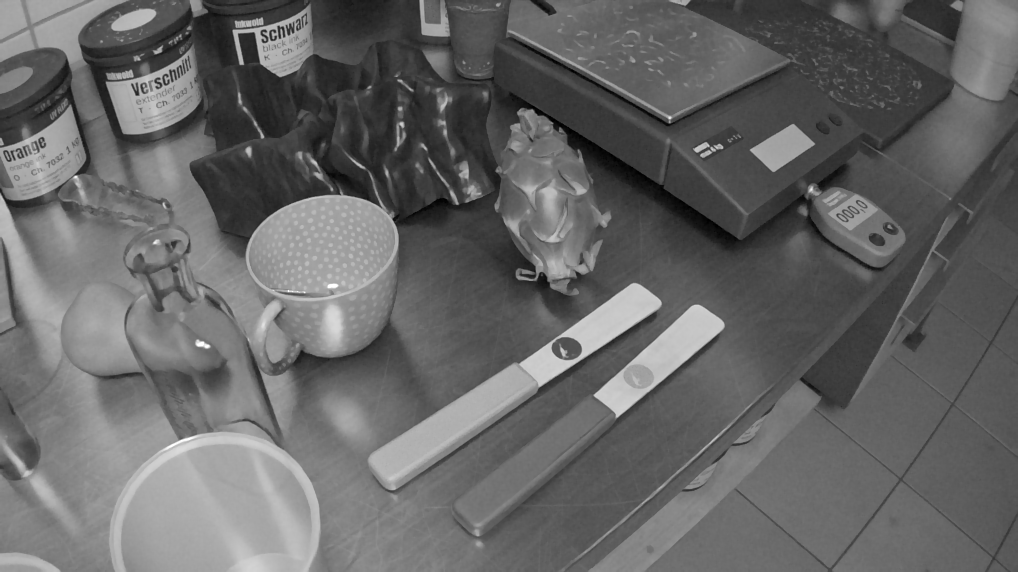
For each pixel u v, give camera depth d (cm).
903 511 138.1
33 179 60.7
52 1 63.5
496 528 42.4
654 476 44.8
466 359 51.1
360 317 46.6
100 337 44.8
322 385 49.4
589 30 70.4
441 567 40.6
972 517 135.5
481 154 62.9
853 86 77.3
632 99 61.9
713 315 53.1
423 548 41.4
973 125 76.5
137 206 62.6
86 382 48.8
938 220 65.6
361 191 58.4
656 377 49.2
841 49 84.1
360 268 53.9
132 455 44.8
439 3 78.5
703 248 59.3
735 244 59.7
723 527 138.0
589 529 42.4
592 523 42.6
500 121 71.4
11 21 61.3
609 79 63.6
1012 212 211.5
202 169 57.6
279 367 46.4
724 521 138.9
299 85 69.5
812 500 141.4
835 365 132.1
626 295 54.4
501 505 42.0
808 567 130.9
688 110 60.8
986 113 79.1
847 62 81.6
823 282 56.8
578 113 66.8
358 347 49.5
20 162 58.8
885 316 117.5
